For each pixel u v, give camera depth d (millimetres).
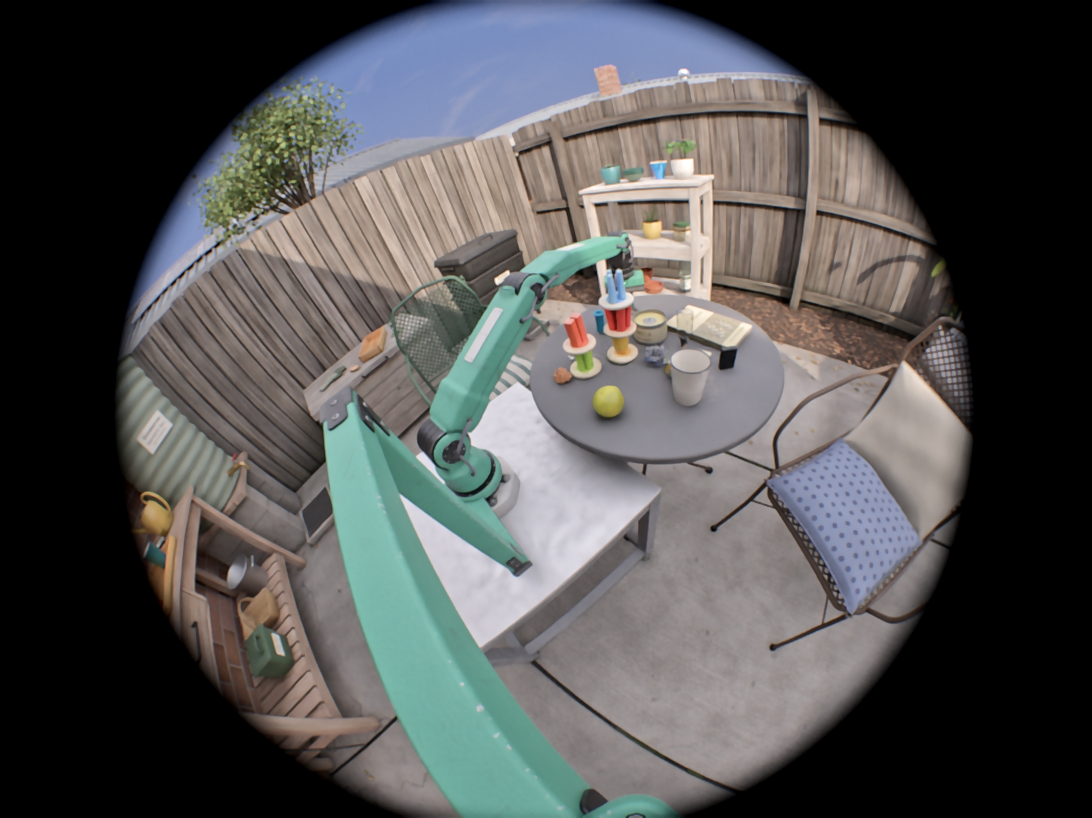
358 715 738
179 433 857
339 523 114
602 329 803
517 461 751
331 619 1079
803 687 499
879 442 492
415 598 84
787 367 1375
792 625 654
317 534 1434
